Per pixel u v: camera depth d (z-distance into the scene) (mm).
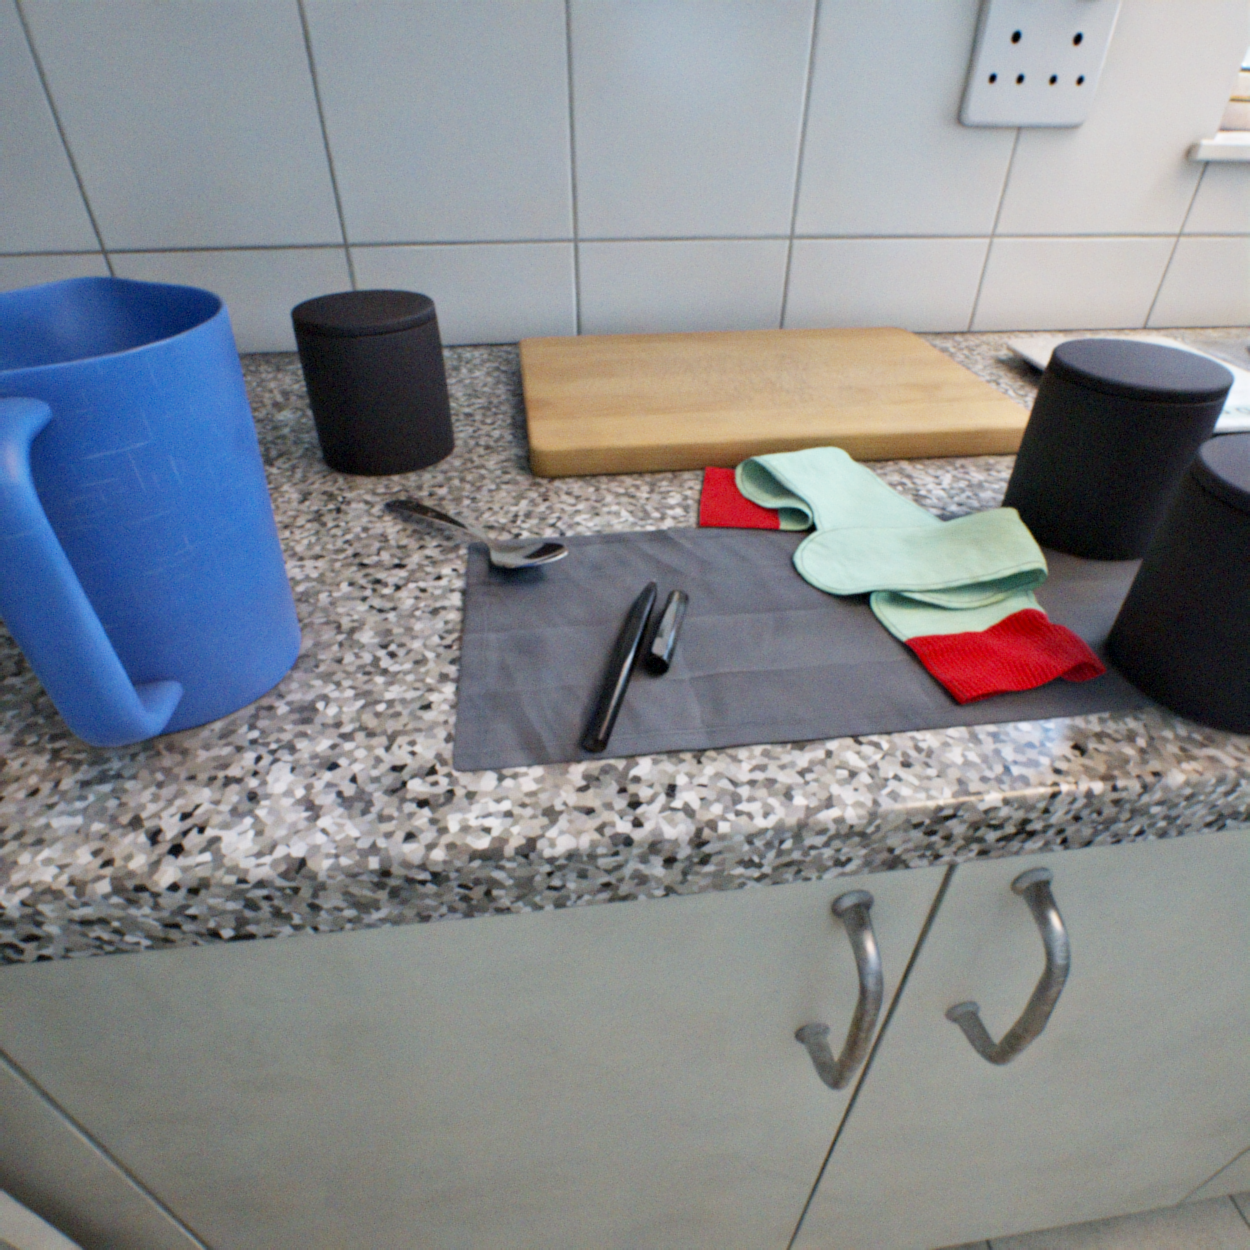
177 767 303
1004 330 800
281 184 641
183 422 260
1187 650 318
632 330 752
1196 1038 543
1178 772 305
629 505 481
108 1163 440
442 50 602
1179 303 806
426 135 634
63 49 570
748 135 664
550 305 728
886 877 364
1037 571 400
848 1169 610
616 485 503
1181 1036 536
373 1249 580
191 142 616
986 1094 552
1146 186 731
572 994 391
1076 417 402
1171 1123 653
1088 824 312
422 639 371
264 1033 376
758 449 518
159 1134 426
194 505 274
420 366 486
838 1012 442
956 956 420
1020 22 632
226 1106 416
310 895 274
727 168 678
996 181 712
